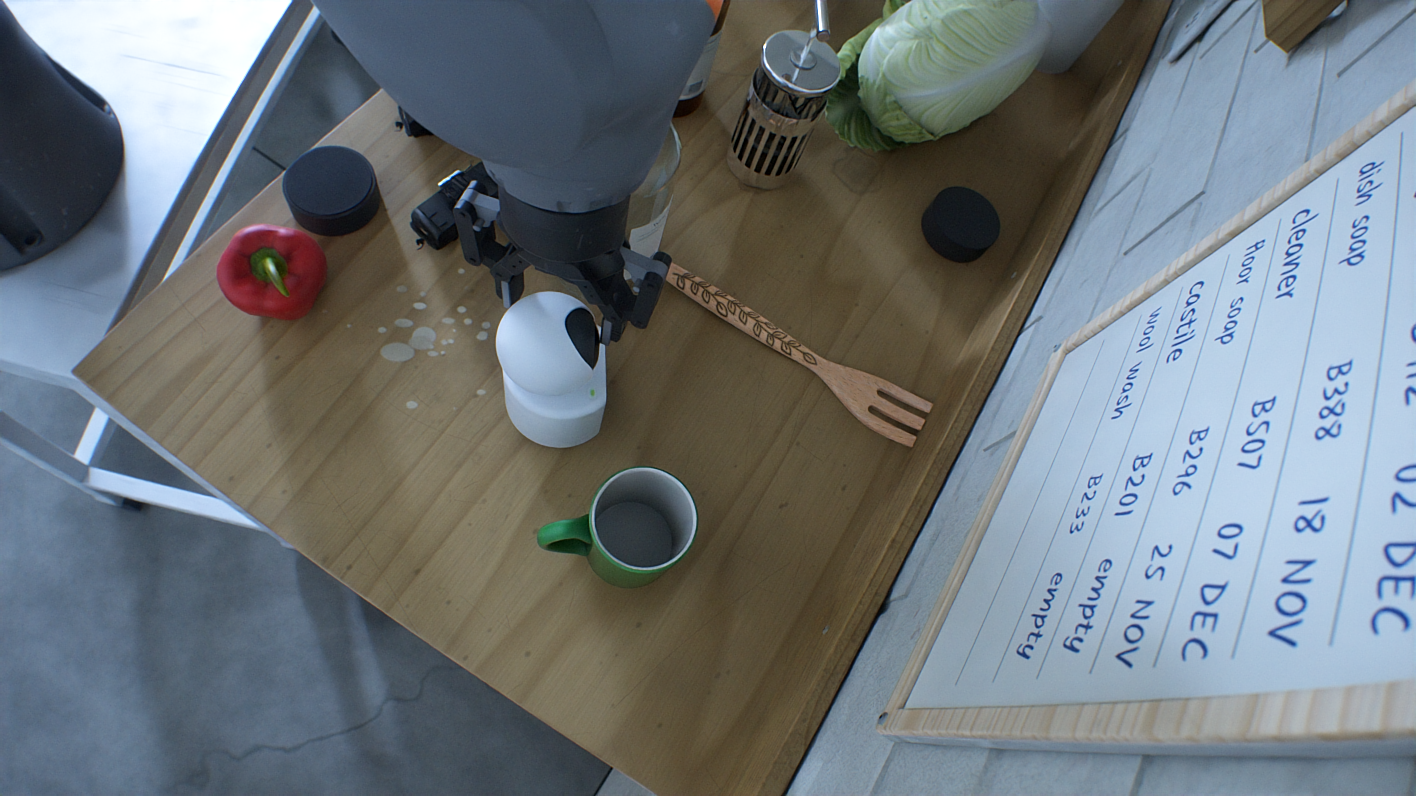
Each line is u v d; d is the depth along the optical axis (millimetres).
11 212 616
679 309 740
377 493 615
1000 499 482
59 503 1294
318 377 635
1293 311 304
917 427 742
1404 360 227
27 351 619
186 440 591
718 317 747
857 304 792
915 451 713
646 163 386
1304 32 475
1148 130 734
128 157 703
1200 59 718
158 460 1367
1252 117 500
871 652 555
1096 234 687
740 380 729
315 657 1325
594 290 499
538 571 625
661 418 697
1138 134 761
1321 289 293
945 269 836
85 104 655
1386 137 305
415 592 596
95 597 1260
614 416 687
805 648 637
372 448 626
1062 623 328
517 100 267
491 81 261
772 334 741
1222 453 294
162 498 1166
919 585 550
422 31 248
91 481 1145
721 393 720
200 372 612
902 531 616
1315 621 203
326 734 1286
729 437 706
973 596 428
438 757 1319
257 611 1326
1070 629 319
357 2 246
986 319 785
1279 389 283
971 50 760
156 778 1191
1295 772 191
